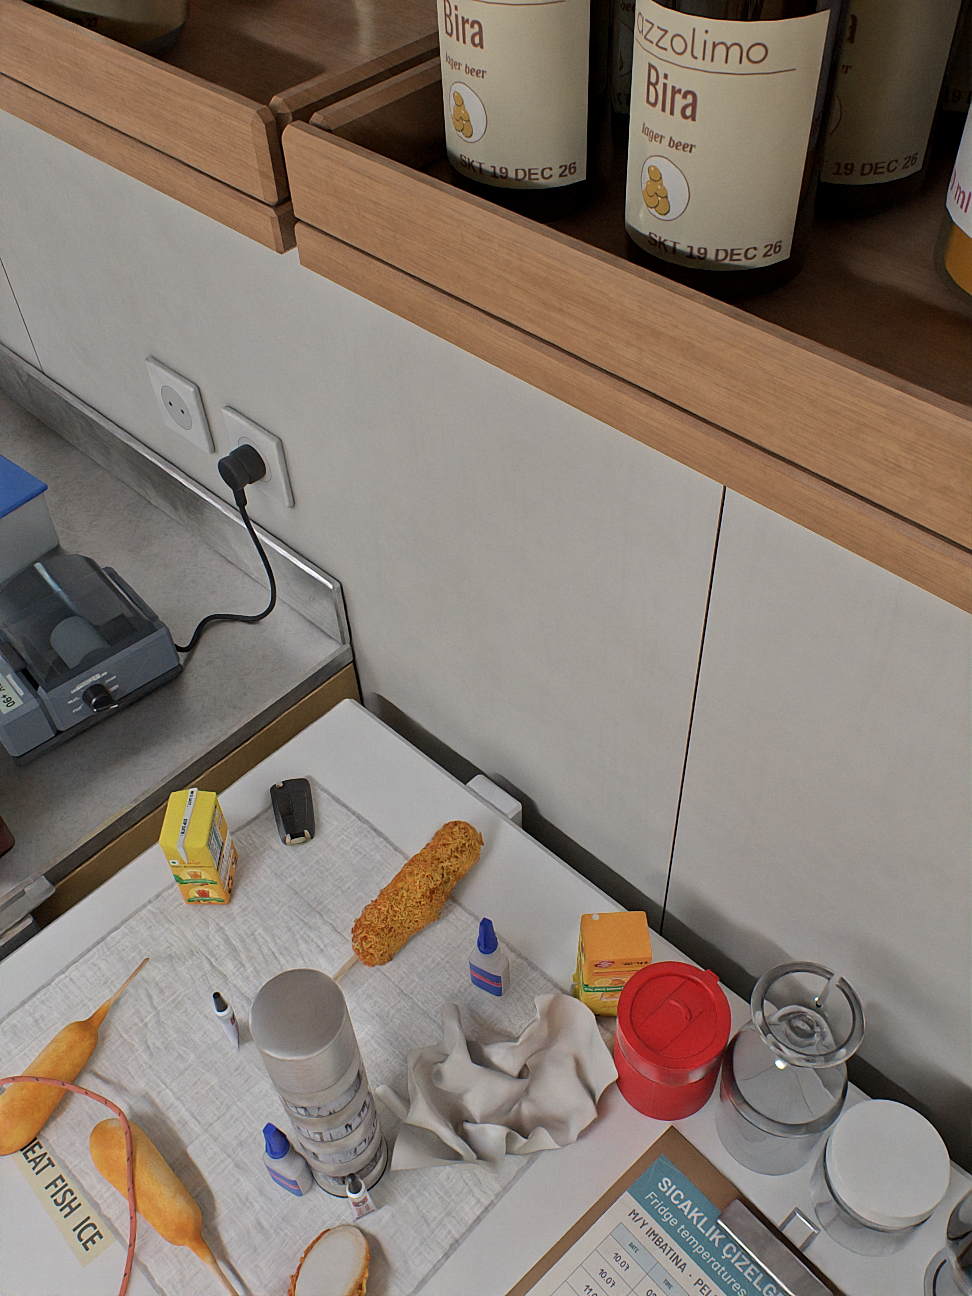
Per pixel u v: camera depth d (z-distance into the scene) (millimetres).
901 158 391
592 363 359
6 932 1063
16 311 1428
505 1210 889
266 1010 727
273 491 1179
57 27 470
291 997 732
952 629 665
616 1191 892
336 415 1021
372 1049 976
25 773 1170
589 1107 917
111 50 452
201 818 1010
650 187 356
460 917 1054
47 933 1061
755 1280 847
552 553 907
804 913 945
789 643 771
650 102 340
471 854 1065
